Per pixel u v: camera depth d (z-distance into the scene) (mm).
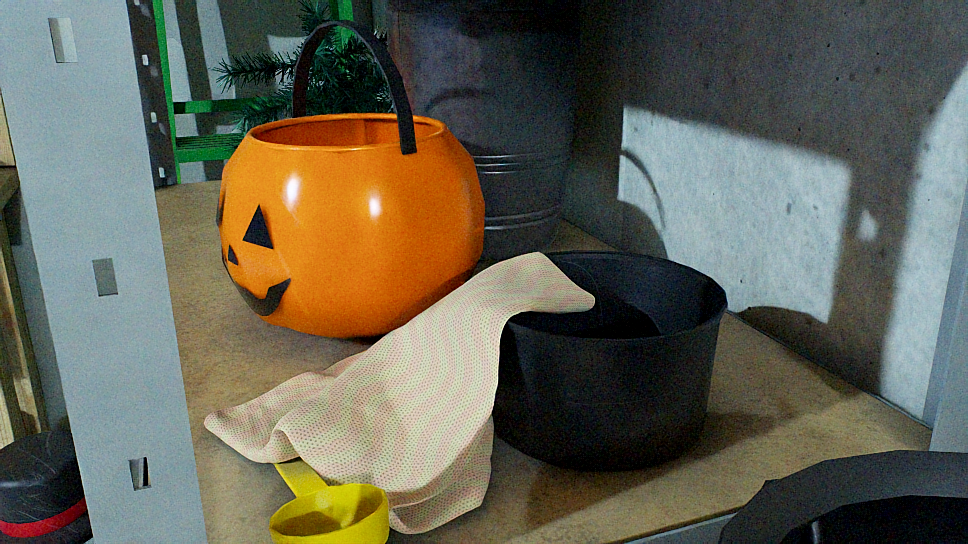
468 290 484
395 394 473
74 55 1571
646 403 436
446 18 708
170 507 301
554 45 735
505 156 750
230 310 686
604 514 417
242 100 1658
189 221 947
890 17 503
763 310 653
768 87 614
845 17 537
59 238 259
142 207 265
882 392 548
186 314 678
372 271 560
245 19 1660
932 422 496
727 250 688
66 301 266
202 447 482
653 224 792
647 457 450
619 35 806
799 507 307
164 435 292
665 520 412
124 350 278
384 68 566
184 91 1660
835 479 319
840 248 567
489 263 792
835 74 551
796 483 311
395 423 459
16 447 1100
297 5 1688
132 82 253
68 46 1562
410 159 573
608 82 839
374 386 472
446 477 420
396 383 478
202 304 699
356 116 697
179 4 1609
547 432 451
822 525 336
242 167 579
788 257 618
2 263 1556
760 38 616
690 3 692
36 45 241
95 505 291
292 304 577
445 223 583
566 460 452
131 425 286
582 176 921
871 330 550
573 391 434
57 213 257
